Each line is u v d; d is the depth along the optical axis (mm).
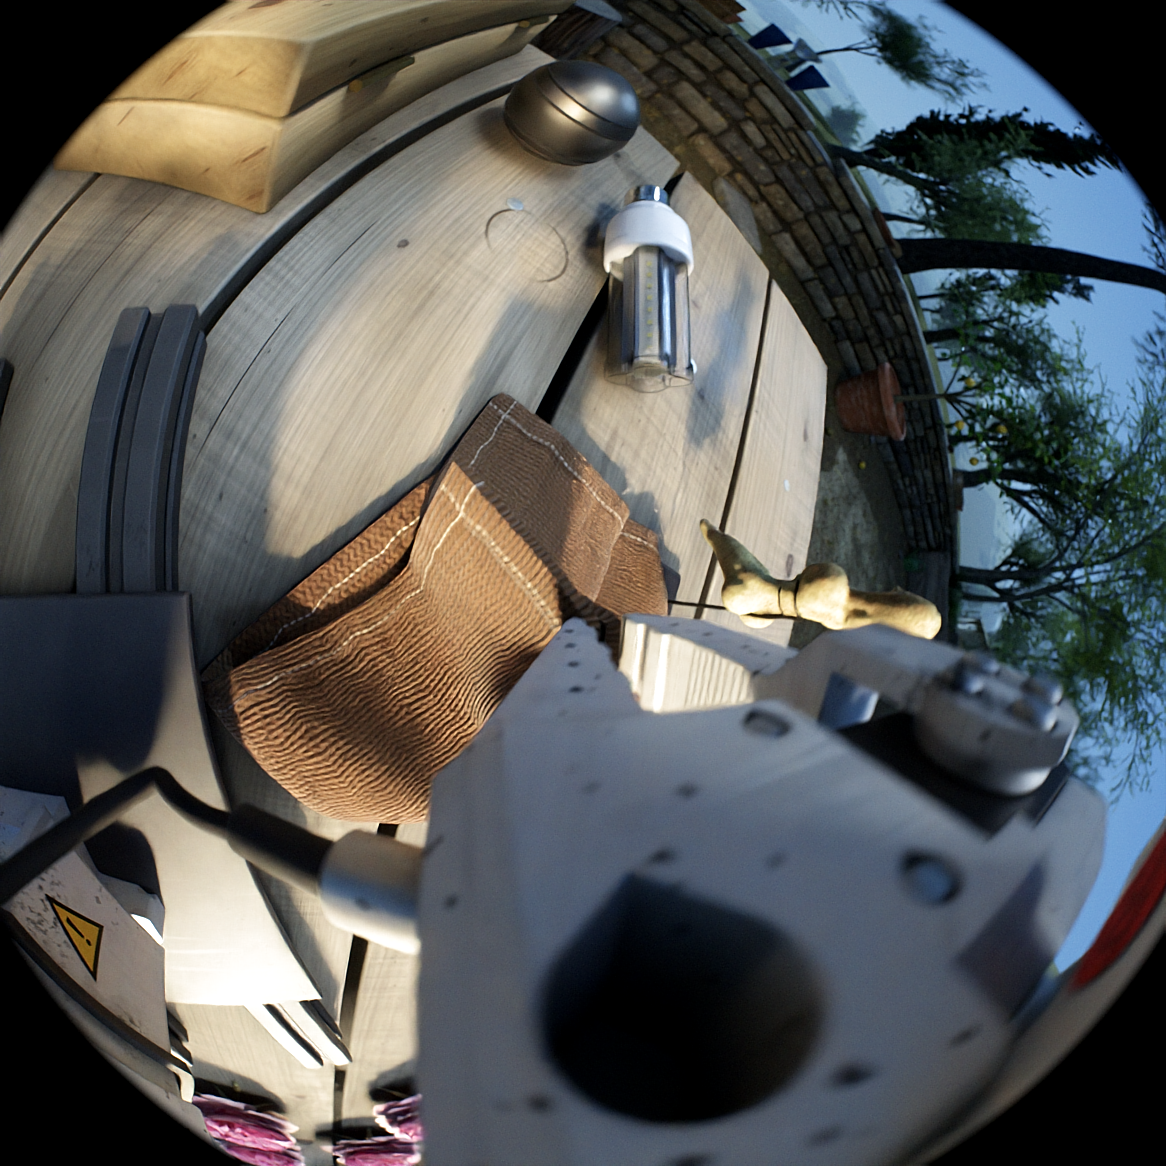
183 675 71
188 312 64
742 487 282
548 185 166
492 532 101
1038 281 7216
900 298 1832
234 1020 67
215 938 62
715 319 260
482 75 122
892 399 2047
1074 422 3205
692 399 243
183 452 88
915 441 3024
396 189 119
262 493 111
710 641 77
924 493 3591
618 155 196
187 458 91
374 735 117
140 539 66
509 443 162
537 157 149
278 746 97
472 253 147
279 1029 66
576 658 68
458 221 140
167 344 62
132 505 63
